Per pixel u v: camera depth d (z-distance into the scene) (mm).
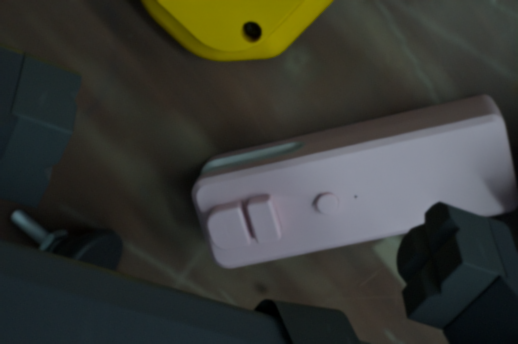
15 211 351
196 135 336
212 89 330
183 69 328
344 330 115
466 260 156
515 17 308
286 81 325
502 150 295
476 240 162
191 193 344
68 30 328
